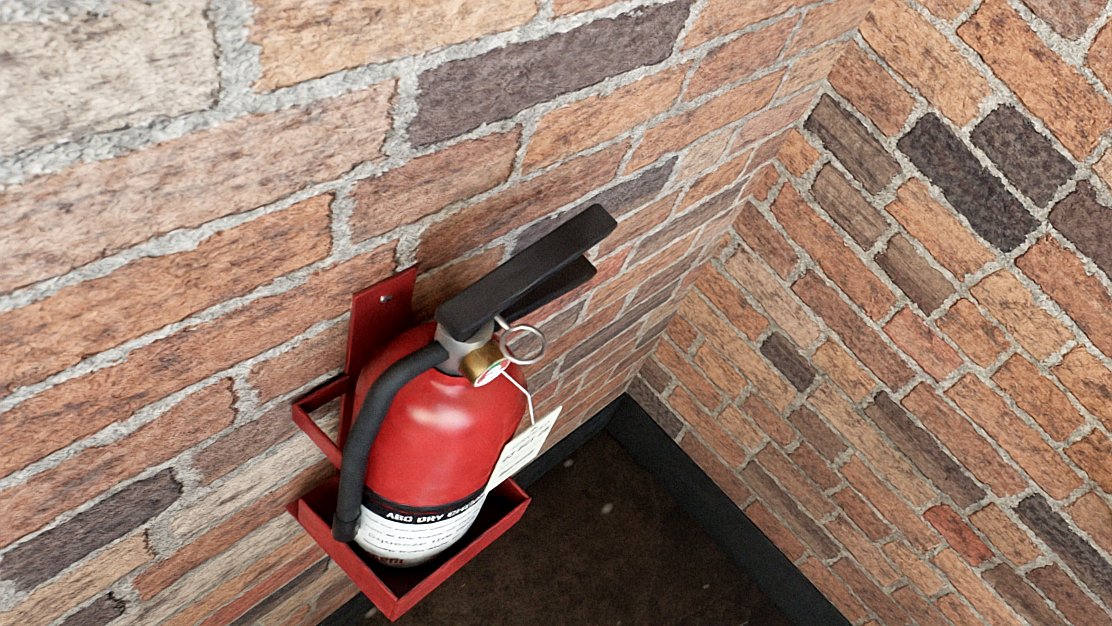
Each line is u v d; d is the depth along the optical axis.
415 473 0.549
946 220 0.960
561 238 0.525
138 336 0.398
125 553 0.552
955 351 1.049
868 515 1.310
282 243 0.428
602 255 0.830
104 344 0.385
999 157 0.885
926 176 0.946
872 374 1.150
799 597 1.532
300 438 0.622
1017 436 1.063
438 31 0.395
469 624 1.312
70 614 0.558
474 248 0.600
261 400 0.534
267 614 0.894
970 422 1.095
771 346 1.236
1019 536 1.151
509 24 0.432
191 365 0.448
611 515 1.524
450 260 0.586
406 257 0.536
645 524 1.548
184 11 0.288
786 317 1.187
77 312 0.357
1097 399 0.969
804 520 1.411
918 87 0.896
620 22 0.515
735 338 1.272
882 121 0.941
